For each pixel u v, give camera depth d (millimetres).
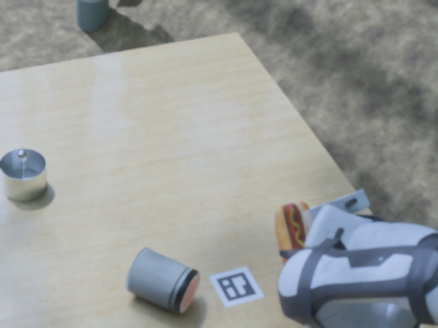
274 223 1517
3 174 1552
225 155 1649
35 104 1773
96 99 1781
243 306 1384
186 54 1890
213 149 1663
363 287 970
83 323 1368
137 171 1623
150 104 1766
